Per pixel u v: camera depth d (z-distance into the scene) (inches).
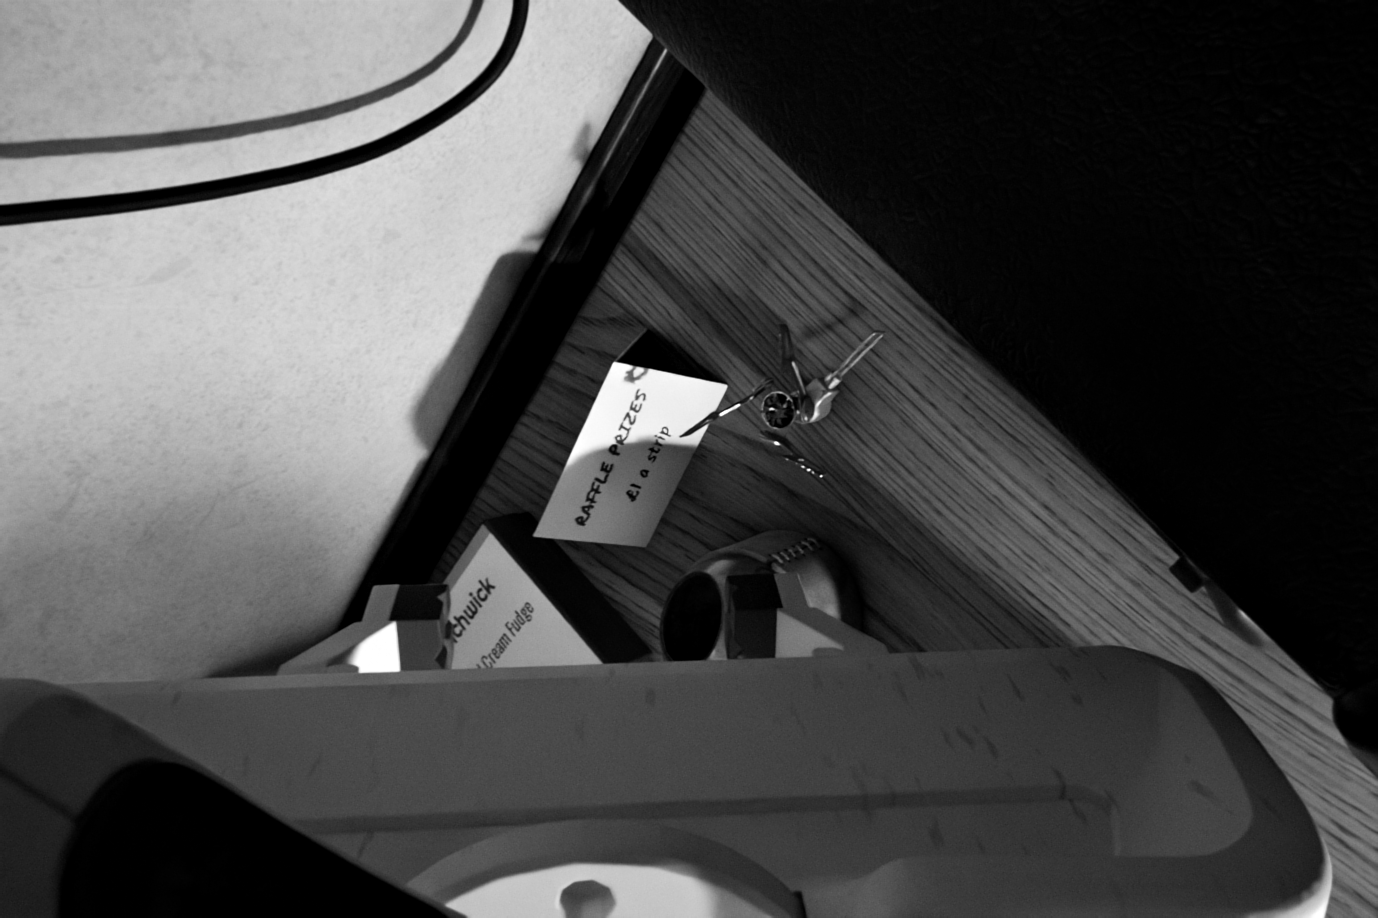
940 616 22.66
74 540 21.05
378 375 24.27
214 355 20.54
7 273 16.60
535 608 25.65
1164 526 6.95
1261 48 6.23
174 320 19.37
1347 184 6.10
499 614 26.18
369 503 27.18
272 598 26.87
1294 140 6.20
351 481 26.07
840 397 23.17
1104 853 6.52
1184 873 5.74
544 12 20.84
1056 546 21.40
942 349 22.04
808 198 23.03
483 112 21.40
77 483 20.20
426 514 28.52
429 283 23.50
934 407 22.24
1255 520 6.51
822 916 5.89
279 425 23.04
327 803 6.68
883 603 23.22
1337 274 6.17
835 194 7.65
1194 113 6.42
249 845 3.41
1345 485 6.27
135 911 2.96
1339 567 6.33
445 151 21.35
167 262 18.49
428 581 29.26
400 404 25.50
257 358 21.37
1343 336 6.19
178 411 20.81
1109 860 5.78
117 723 3.41
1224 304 6.46
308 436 23.93
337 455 25.06
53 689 3.32
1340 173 6.11
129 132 16.53
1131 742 7.24
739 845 6.55
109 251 17.58
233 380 21.29
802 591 9.62
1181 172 6.49
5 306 16.92
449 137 21.19
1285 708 19.81
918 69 7.15
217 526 23.72
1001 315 7.12
